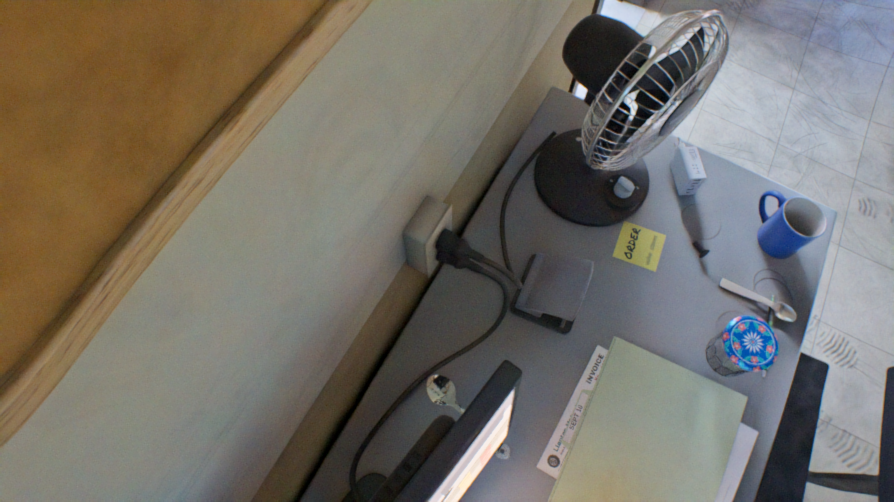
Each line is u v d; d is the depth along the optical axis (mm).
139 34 204
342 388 778
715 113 1985
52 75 180
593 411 828
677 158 979
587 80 766
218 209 329
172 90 234
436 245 716
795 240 867
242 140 282
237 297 397
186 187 260
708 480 784
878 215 1811
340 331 649
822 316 1661
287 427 636
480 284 920
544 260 892
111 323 286
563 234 959
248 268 392
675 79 706
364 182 509
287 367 550
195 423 425
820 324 1651
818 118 1983
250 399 503
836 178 1873
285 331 504
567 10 975
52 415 273
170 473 422
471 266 747
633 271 929
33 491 288
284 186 385
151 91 223
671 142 1039
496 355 870
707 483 783
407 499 422
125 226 245
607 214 954
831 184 1862
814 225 891
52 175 197
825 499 1442
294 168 386
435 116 603
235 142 278
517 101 949
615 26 737
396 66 458
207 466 481
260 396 521
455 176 801
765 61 2097
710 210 978
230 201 336
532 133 1048
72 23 178
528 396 843
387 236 643
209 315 374
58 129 191
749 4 2232
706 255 941
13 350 216
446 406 837
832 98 2024
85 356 278
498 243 952
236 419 494
